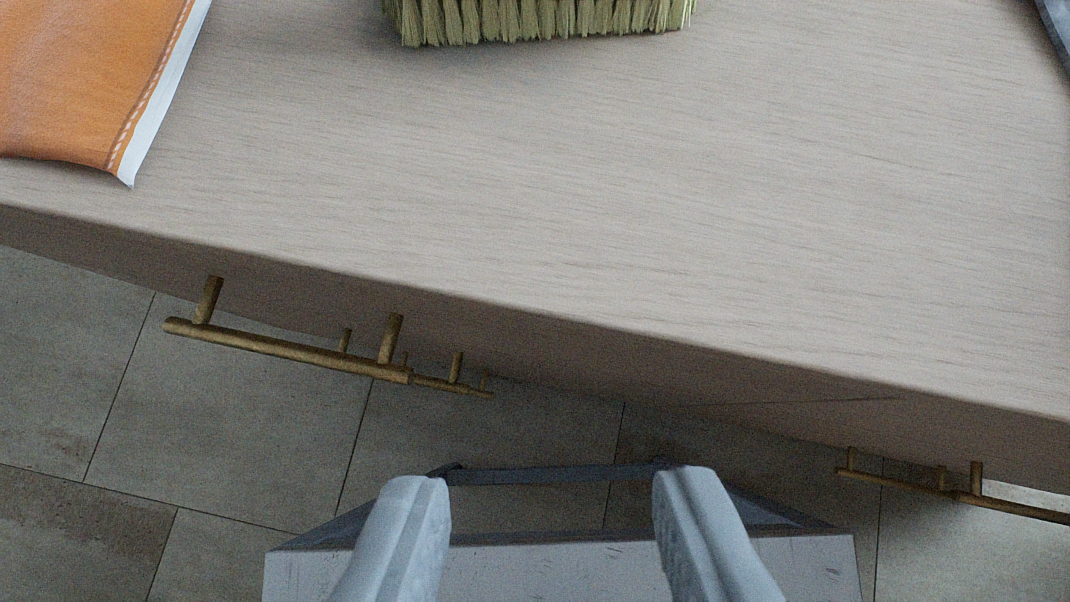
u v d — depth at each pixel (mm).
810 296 195
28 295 996
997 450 362
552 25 215
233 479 915
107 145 207
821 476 899
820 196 203
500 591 328
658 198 204
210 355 964
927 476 895
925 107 211
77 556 892
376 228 204
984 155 206
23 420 944
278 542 891
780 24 221
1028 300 193
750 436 915
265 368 957
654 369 323
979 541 872
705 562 71
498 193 206
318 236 204
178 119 216
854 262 197
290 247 203
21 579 885
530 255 200
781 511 404
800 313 193
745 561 71
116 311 986
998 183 203
